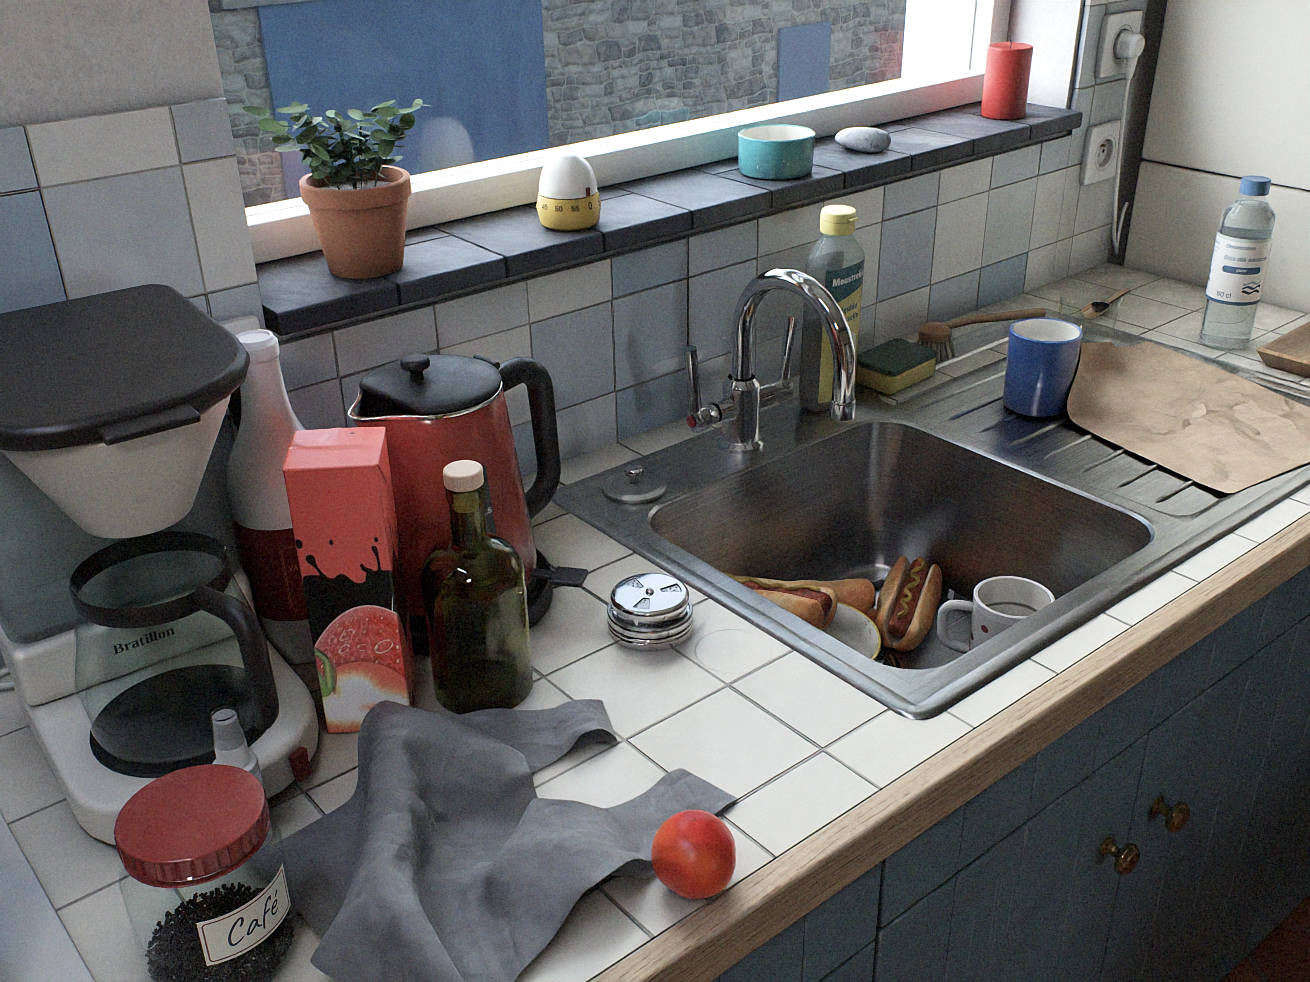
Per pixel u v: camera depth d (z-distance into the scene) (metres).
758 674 1.068
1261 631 1.383
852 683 1.052
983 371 1.638
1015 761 1.015
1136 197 1.940
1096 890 1.343
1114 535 1.317
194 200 1.060
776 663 1.081
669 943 0.816
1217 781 1.464
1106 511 1.317
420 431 1.029
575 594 1.181
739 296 1.359
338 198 1.150
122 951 0.820
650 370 1.459
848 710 1.023
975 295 1.812
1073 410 1.501
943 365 1.647
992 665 1.067
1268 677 1.449
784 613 1.143
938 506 1.491
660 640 1.094
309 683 1.067
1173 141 1.869
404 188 1.180
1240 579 1.186
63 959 0.809
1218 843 1.544
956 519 1.475
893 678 1.056
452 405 1.028
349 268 1.196
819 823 0.911
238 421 1.119
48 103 0.976
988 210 1.761
